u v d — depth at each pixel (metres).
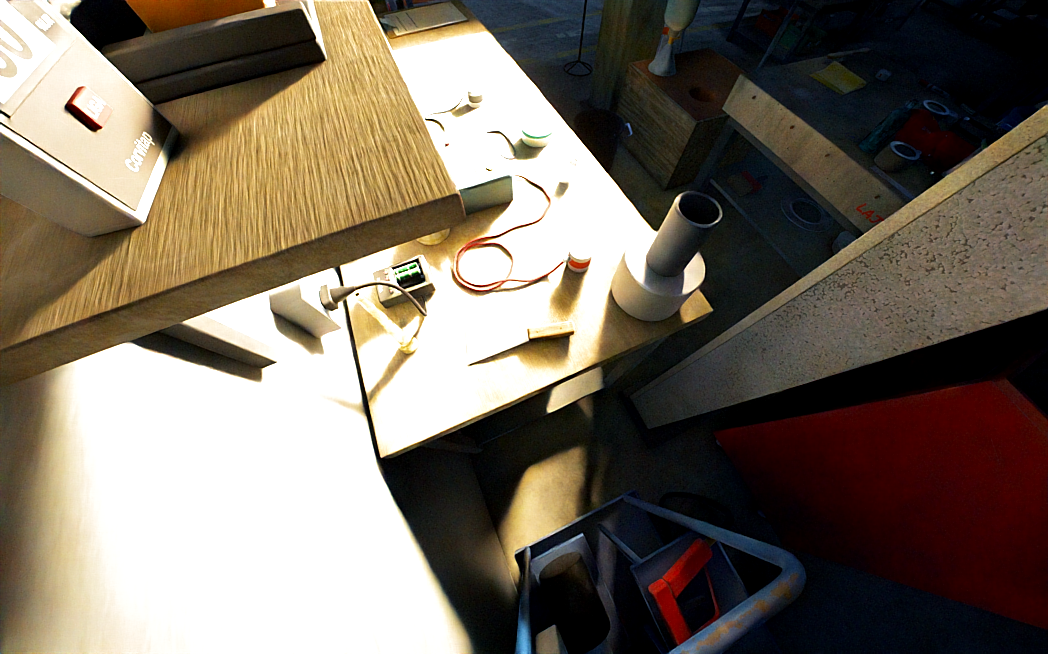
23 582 0.118
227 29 0.163
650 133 1.831
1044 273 0.246
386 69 0.189
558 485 1.221
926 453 0.541
